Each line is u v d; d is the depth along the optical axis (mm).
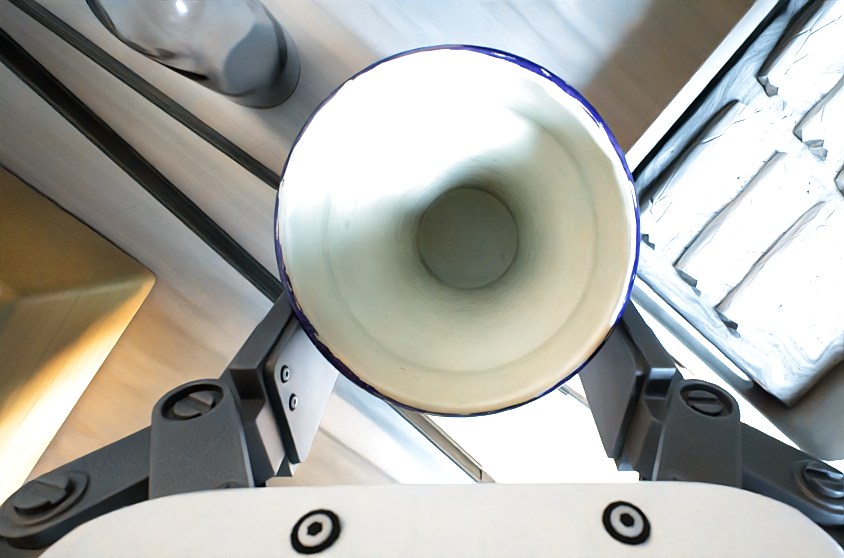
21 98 190
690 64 195
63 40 186
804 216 190
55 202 200
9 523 61
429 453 233
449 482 237
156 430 69
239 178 200
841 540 68
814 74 174
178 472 62
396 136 114
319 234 105
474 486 55
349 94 85
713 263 187
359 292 122
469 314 153
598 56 193
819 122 179
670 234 186
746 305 192
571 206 120
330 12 187
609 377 102
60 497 63
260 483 85
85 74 189
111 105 192
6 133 193
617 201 94
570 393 209
